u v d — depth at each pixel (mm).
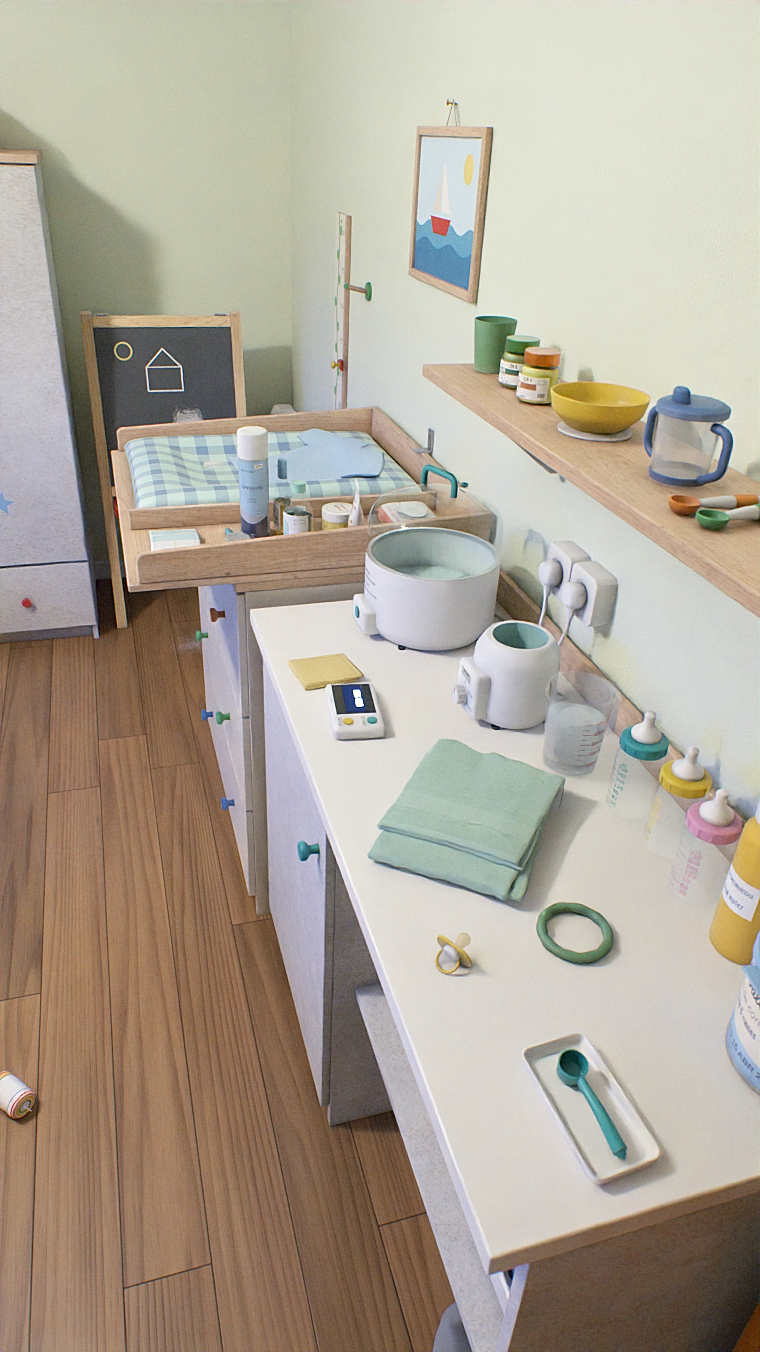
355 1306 1462
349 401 2780
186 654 3247
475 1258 1171
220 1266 1504
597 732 1251
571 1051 874
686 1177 797
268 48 2986
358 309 2576
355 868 1115
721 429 952
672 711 1287
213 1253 1521
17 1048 1840
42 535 3048
